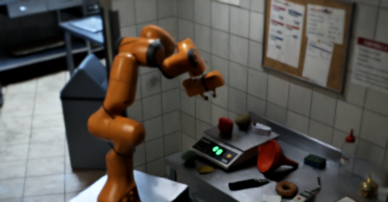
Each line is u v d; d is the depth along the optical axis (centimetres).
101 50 714.7
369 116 256.5
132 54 221.7
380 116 252.0
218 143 283.0
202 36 324.0
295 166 274.9
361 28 243.2
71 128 433.4
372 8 235.8
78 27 484.0
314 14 258.0
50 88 603.9
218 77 271.7
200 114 352.1
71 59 510.9
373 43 241.1
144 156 365.9
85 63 416.4
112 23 311.4
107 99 222.2
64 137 503.4
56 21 680.9
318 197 252.7
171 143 377.2
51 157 471.3
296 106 288.3
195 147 286.0
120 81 218.4
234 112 326.8
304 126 289.1
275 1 272.7
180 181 284.2
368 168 263.2
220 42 314.3
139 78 337.9
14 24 648.6
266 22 282.0
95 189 252.4
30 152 479.0
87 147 441.2
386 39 236.0
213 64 325.6
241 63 307.6
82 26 487.4
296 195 254.1
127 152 227.2
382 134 254.7
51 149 483.6
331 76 263.5
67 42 501.4
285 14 270.9
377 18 235.7
